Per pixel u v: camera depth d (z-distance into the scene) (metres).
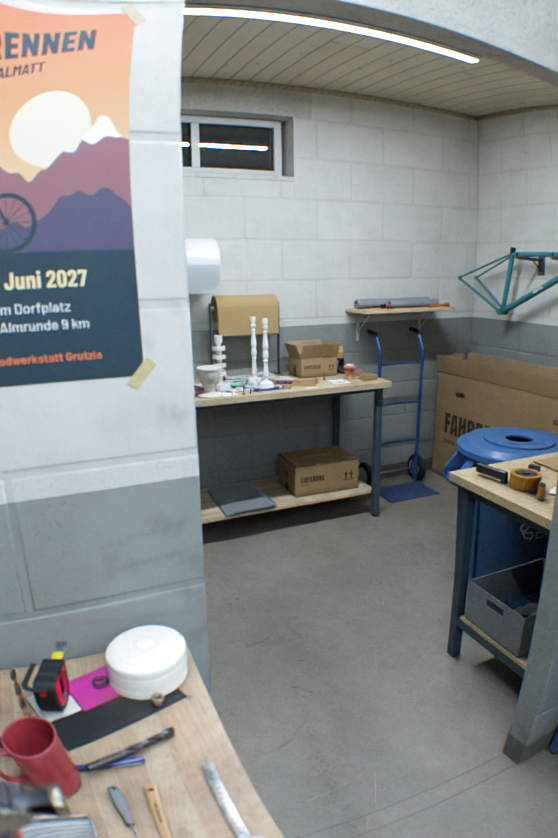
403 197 3.885
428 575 2.969
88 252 0.836
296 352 3.546
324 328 3.893
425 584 2.884
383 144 3.735
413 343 4.208
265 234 3.575
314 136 3.540
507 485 2.003
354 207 3.764
